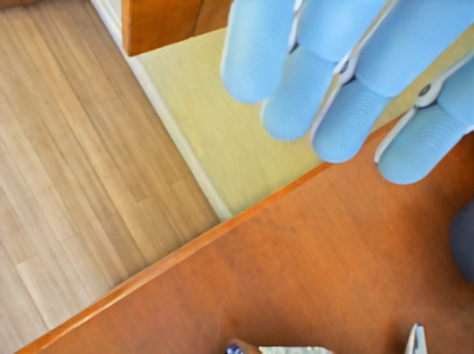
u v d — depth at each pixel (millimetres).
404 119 85
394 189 251
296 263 210
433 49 71
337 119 84
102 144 1062
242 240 202
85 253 966
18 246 918
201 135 953
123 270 987
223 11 354
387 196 247
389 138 86
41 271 920
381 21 76
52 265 932
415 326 211
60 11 1133
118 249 997
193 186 1124
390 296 226
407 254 239
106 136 1073
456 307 241
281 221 214
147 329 173
